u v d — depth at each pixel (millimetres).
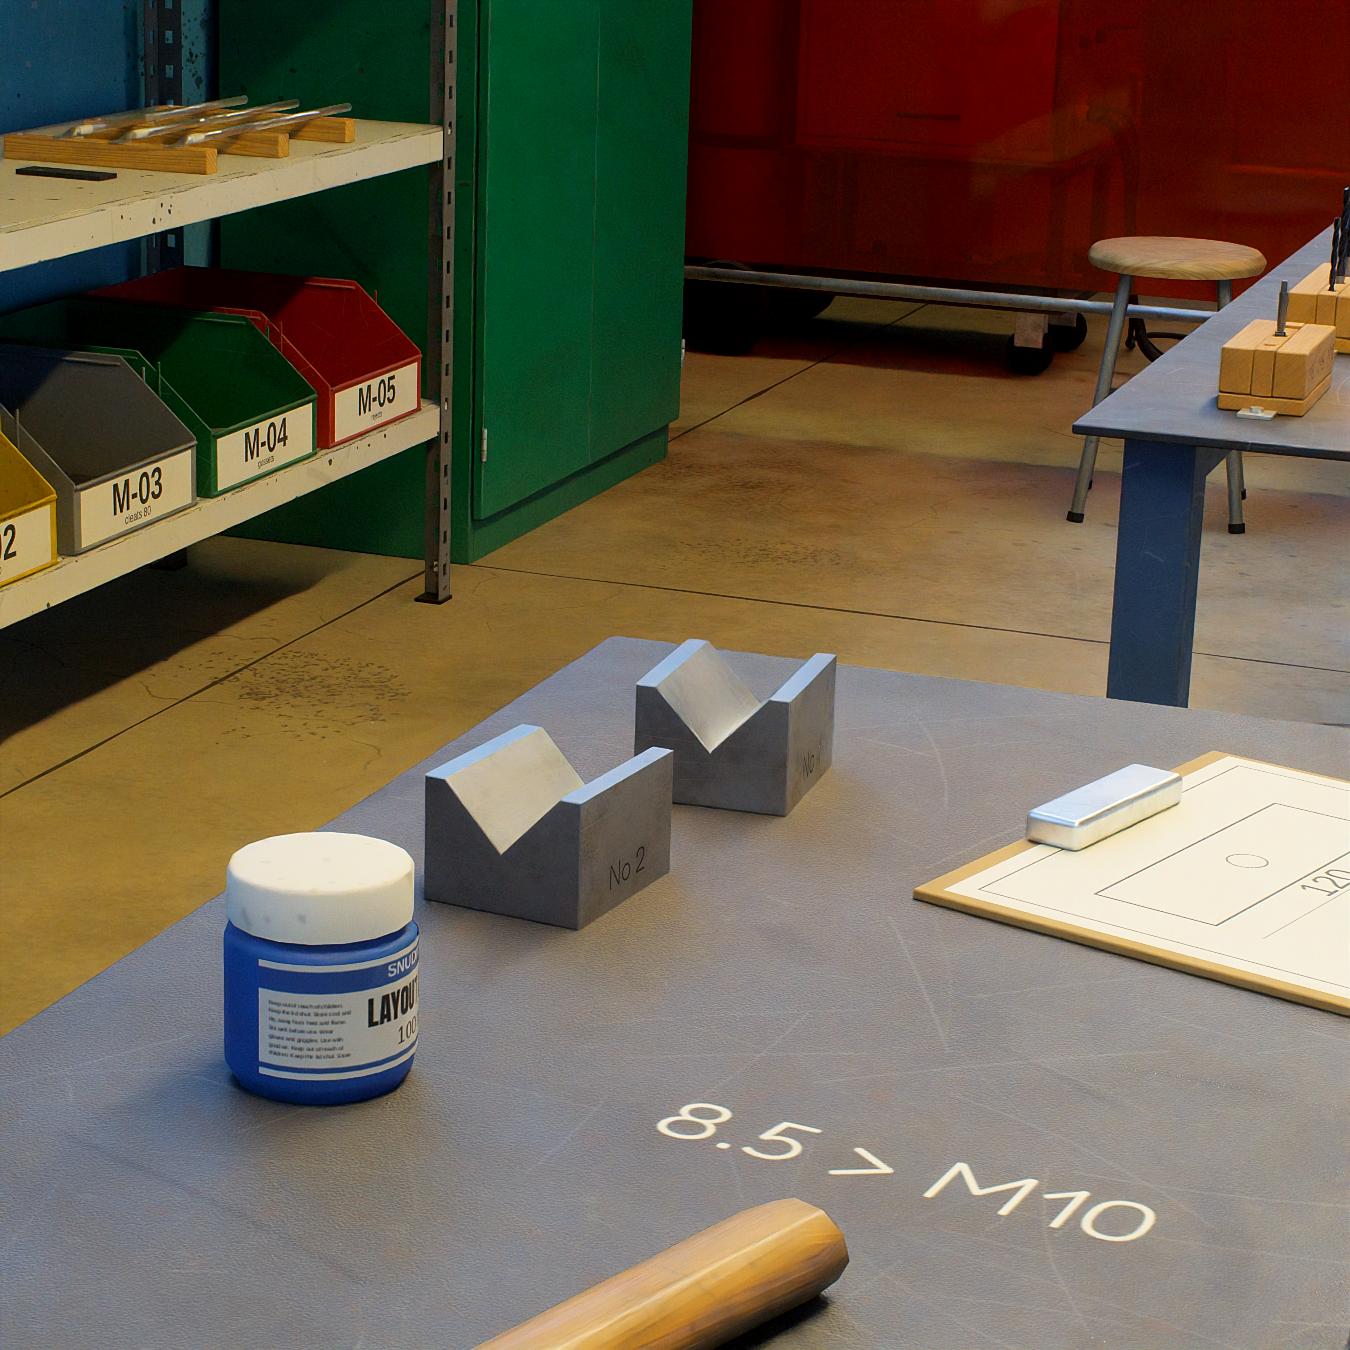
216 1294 826
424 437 4695
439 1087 957
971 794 1244
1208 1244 872
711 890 1130
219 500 4114
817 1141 929
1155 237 5571
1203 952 1074
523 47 4947
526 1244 859
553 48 5060
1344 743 1325
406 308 4977
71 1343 799
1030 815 1176
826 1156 919
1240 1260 864
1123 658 2263
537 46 4998
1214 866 1158
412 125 4647
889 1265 854
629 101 5402
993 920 1110
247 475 4194
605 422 5482
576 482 5448
